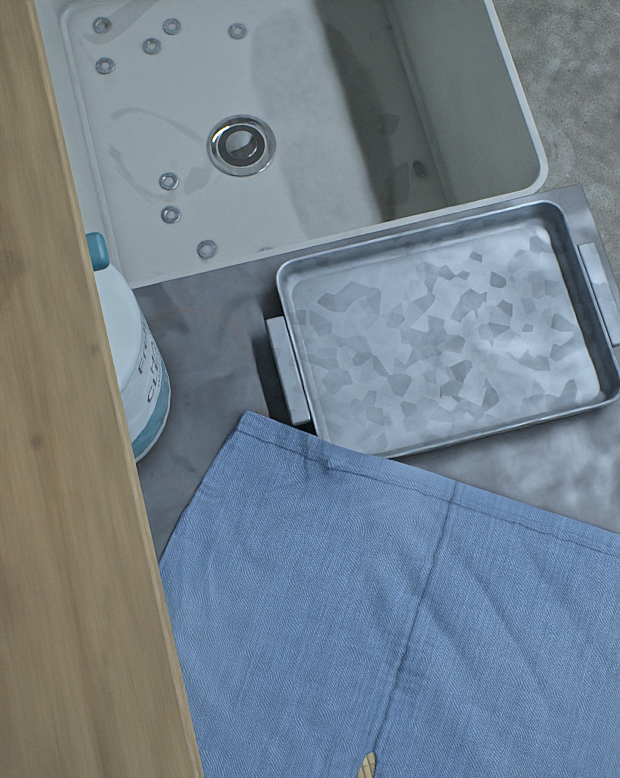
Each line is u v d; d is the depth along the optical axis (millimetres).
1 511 453
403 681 931
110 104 1479
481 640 941
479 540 964
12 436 461
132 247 1423
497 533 966
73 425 463
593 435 993
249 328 1023
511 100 1150
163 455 991
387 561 959
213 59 1497
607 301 997
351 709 925
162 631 440
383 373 1006
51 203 490
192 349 1018
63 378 468
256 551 964
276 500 974
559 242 1036
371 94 1481
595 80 2104
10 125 501
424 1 1365
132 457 470
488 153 1260
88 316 476
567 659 938
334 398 1000
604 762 915
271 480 977
